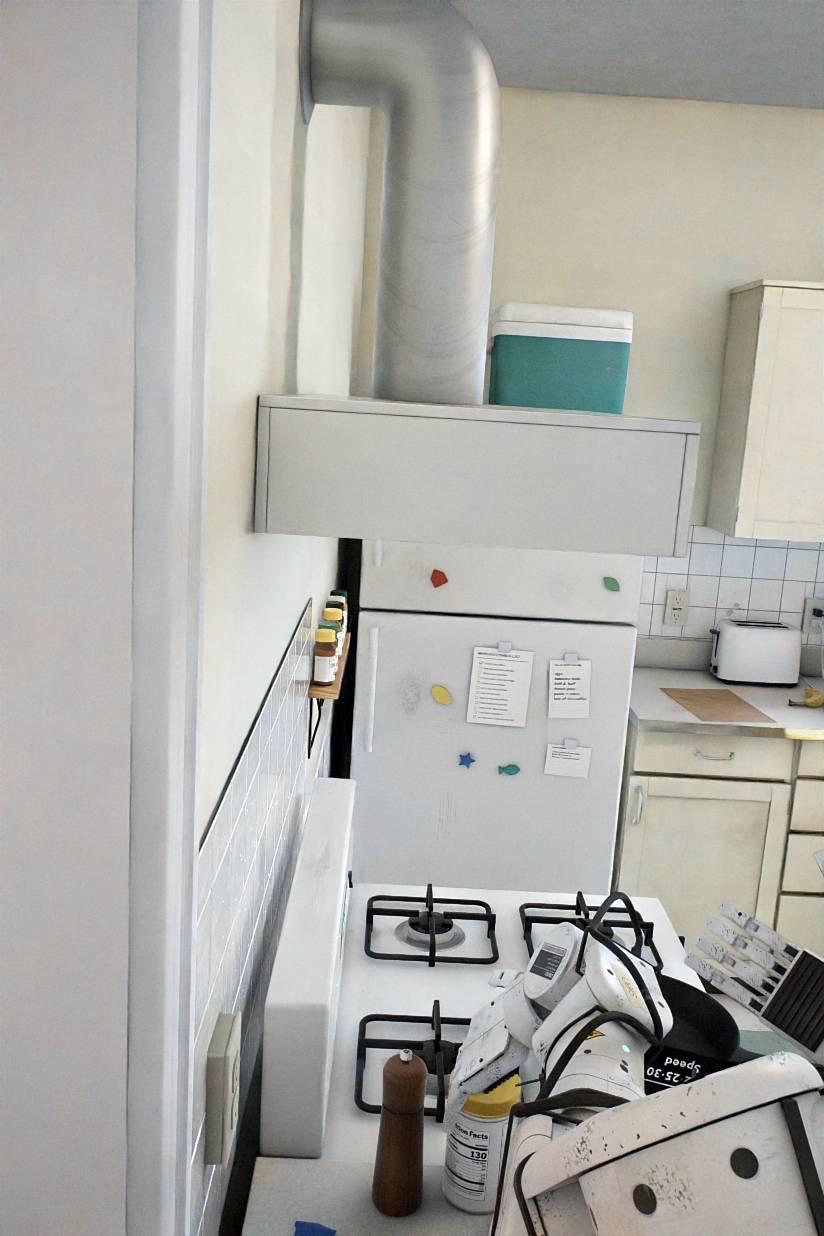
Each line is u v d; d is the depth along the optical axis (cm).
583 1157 42.1
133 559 62.1
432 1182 123.5
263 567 125.5
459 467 112.8
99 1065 68.0
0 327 59.1
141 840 65.6
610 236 349.0
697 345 356.1
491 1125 117.0
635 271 351.2
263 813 135.6
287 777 168.0
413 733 300.7
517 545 114.6
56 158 57.4
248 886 123.8
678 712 322.0
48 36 56.2
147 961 67.2
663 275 351.6
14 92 56.7
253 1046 139.9
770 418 330.0
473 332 141.8
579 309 299.8
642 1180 40.2
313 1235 99.8
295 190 136.4
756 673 357.1
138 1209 70.6
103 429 60.2
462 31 134.4
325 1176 123.4
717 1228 38.4
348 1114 137.6
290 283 136.8
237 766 110.6
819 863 104.6
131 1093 69.0
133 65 56.6
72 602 62.1
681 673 370.0
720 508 351.8
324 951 136.9
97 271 58.6
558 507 113.8
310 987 128.5
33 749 63.8
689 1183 39.3
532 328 300.2
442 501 113.5
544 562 291.8
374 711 299.3
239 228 93.6
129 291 58.8
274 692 140.6
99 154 57.4
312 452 112.3
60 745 63.8
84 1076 68.1
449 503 113.6
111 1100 68.5
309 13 131.2
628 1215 40.3
